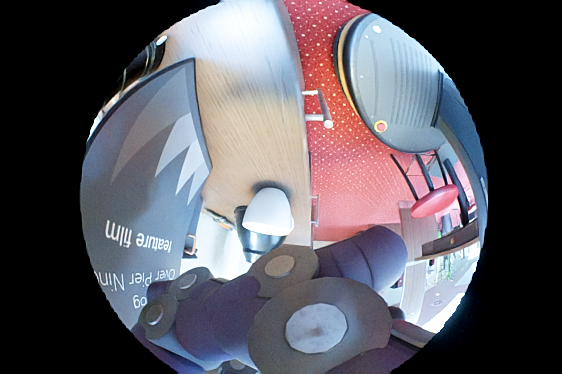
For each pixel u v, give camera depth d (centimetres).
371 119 28.0
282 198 16.6
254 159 12.8
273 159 12.5
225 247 48.5
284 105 7.2
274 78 5.4
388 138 31.4
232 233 50.8
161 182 5.7
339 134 62.4
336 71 26.4
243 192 20.4
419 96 12.0
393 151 59.9
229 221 40.8
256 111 7.8
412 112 18.3
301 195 18.6
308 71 34.4
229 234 50.8
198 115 7.4
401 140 29.5
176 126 5.5
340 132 61.0
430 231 78.9
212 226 48.9
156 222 5.6
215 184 19.1
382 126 27.7
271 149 11.2
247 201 23.8
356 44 9.2
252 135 9.9
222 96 6.4
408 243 86.4
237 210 27.3
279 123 8.6
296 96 6.4
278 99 6.8
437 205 27.6
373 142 60.0
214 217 38.1
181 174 8.1
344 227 232.7
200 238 41.4
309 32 16.3
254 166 13.9
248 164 13.7
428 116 15.0
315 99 46.8
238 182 17.6
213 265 46.7
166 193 6.5
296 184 16.1
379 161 71.8
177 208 8.3
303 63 31.2
